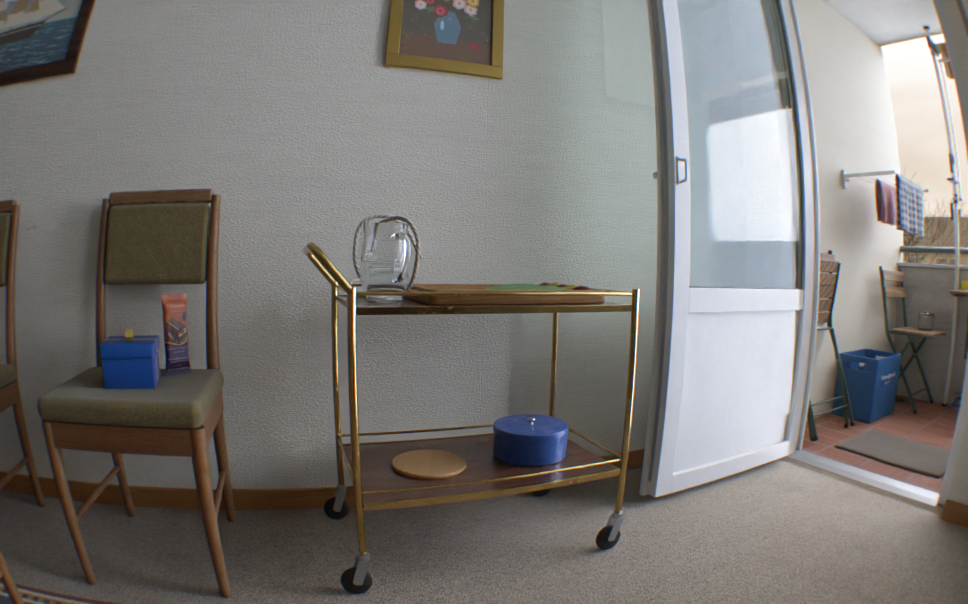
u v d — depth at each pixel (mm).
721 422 1661
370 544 1288
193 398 930
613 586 1099
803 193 1747
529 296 1199
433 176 1550
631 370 1257
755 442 1748
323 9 1375
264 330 1401
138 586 865
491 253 1635
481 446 1463
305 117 1395
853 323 2467
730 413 1675
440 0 1496
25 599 615
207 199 1251
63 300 1150
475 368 1643
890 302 2670
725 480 1705
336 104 1425
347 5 1401
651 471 1575
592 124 1736
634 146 1806
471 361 1636
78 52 1068
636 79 1795
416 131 1520
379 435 1545
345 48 1416
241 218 1354
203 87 1269
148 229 1179
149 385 960
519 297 1190
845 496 1411
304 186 1414
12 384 966
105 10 1093
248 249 1368
